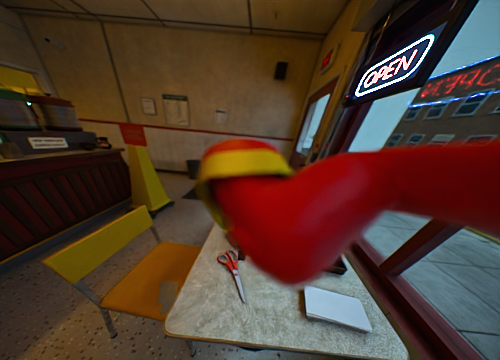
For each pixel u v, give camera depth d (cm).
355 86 87.9
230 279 48.6
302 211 7.3
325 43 193.4
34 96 110.2
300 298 44.9
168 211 187.6
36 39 224.5
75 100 266.9
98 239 54.5
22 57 219.7
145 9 179.7
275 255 6.5
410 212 11.2
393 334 38.5
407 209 11.0
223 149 12.4
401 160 9.7
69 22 211.8
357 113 110.0
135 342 74.1
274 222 7.0
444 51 47.1
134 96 257.1
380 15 81.5
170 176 313.3
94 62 235.0
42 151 112.6
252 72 228.4
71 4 183.1
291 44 208.7
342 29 148.7
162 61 228.6
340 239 7.2
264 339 35.3
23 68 221.6
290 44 208.8
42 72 241.4
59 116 121.0
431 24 50.1
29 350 68.5
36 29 218.3
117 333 76.5
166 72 235.7
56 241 125.0
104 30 213.9
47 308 83.8
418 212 10.7
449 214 9.2
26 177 99.3
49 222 115.3
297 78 228.7
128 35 215.1
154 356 70.3
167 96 252.6
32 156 102.8
